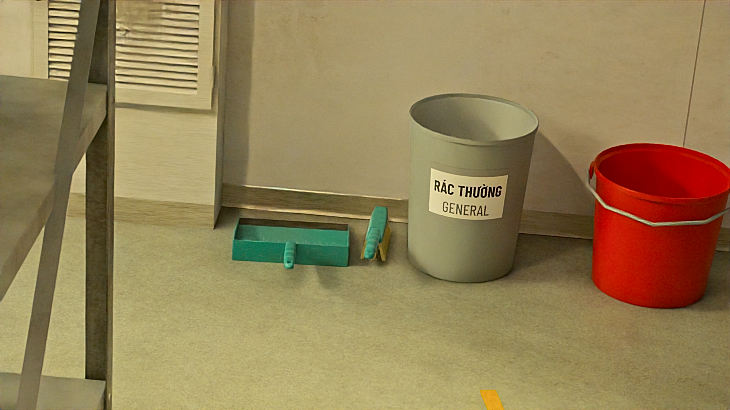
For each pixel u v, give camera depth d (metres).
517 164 3.701
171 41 3.777
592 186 3.983
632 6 3.812
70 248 3.815
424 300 3.703
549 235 4.030
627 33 3.836
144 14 3.747
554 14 3.831
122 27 3.765
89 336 2.274
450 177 3.682
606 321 3.671
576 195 3.994
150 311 3.582
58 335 3.468
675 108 3.896
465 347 3.531
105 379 2.260
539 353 3.528
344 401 3.312
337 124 3.967
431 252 3.780
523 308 3.699
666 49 3.844
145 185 3.922
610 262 3.742
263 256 3.810
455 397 3.351
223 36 3.830
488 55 3.878
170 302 3.622
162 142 3.878
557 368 3.478
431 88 3.918
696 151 3.846
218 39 3.775
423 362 3.465
